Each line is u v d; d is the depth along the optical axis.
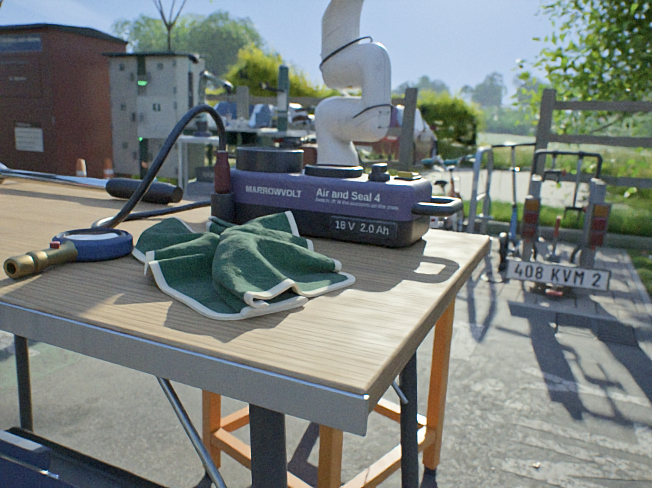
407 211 0.552
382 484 1.347
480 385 1.903
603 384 1.951
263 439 0.348
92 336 0.329
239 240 0.399
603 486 1.374
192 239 0.473
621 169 7.185
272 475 0.353
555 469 1.436
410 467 0.704
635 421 1.702
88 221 0.649
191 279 0.408
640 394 1.886
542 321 2.595
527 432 1.612
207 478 1.342
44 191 0.896
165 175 5.669
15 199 0.797
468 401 1.785
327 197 0.583
